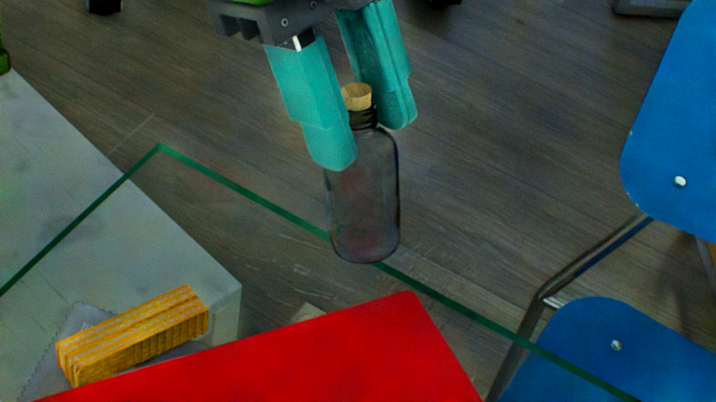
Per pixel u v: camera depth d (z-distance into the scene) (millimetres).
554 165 2022
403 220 1897
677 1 2336
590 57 2224
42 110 1192
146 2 2167
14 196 1114
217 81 2052
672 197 1132
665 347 1216
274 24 559
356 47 634
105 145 1922
